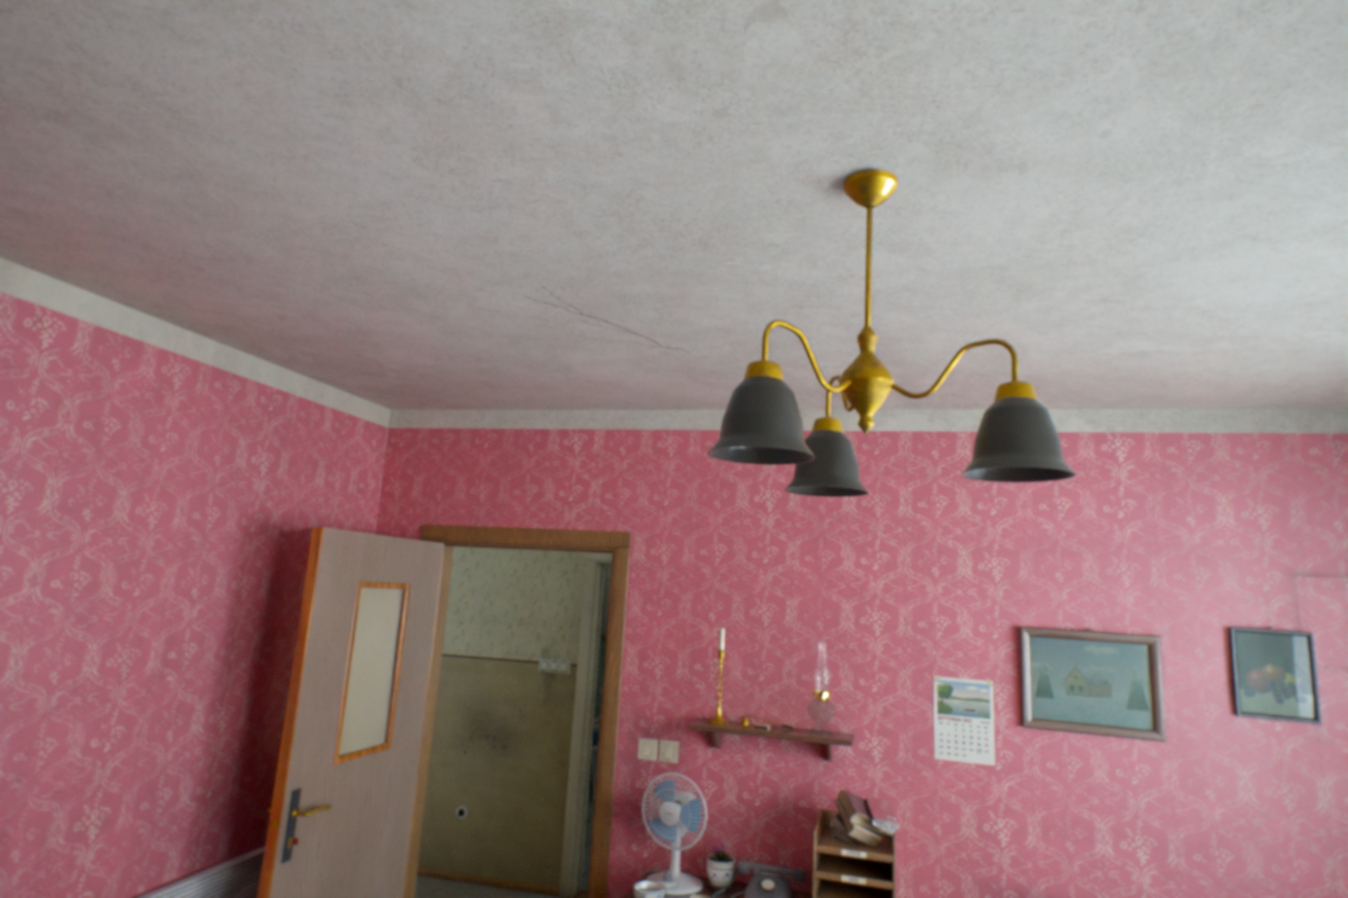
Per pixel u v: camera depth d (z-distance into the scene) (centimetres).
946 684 314.2
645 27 118.5
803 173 155.8
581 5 114.9
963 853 302.6
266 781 323.1
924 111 134.7
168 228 199.9
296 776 284.9
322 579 295.7
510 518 371.8
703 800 307.8
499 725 536.2
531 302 235.3
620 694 344.0
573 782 515.9
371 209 182.2
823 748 320.8
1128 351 249.2
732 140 146.0
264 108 145.6
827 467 166.2
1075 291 205.5
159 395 274.0
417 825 366.3
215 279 232.8
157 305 259.4
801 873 302.4
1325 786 281.0
